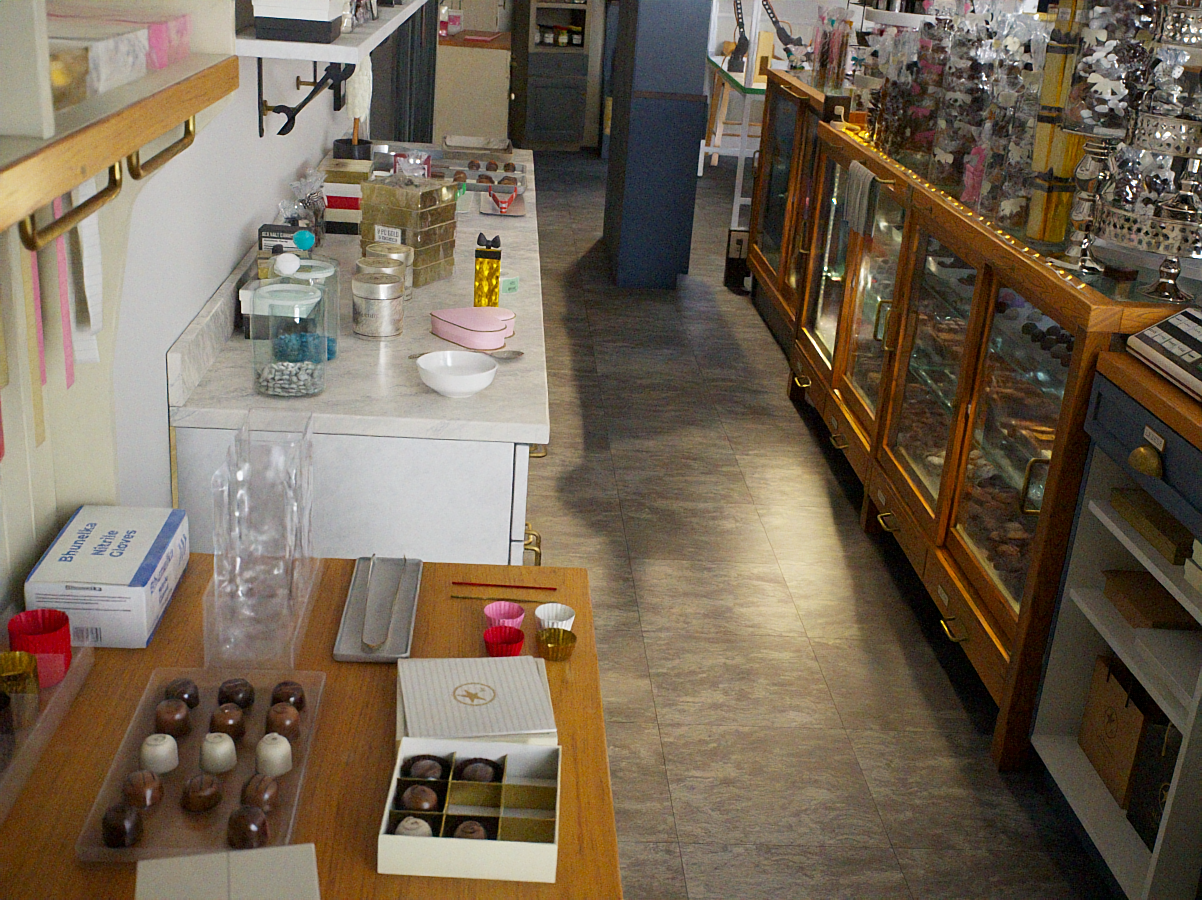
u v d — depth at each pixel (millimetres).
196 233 2066
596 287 6392
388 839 990
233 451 1960
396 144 4226
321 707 1202
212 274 2193
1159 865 2242
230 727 1131
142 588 1250
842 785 2757
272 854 807
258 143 2544
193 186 2031
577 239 7331
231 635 1307
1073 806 2561
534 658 1269
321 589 1408
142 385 1792
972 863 2551
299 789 1089
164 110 1002
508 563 2078
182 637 1297
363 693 1228
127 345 1710
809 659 3230
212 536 2006
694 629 3328
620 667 3131
